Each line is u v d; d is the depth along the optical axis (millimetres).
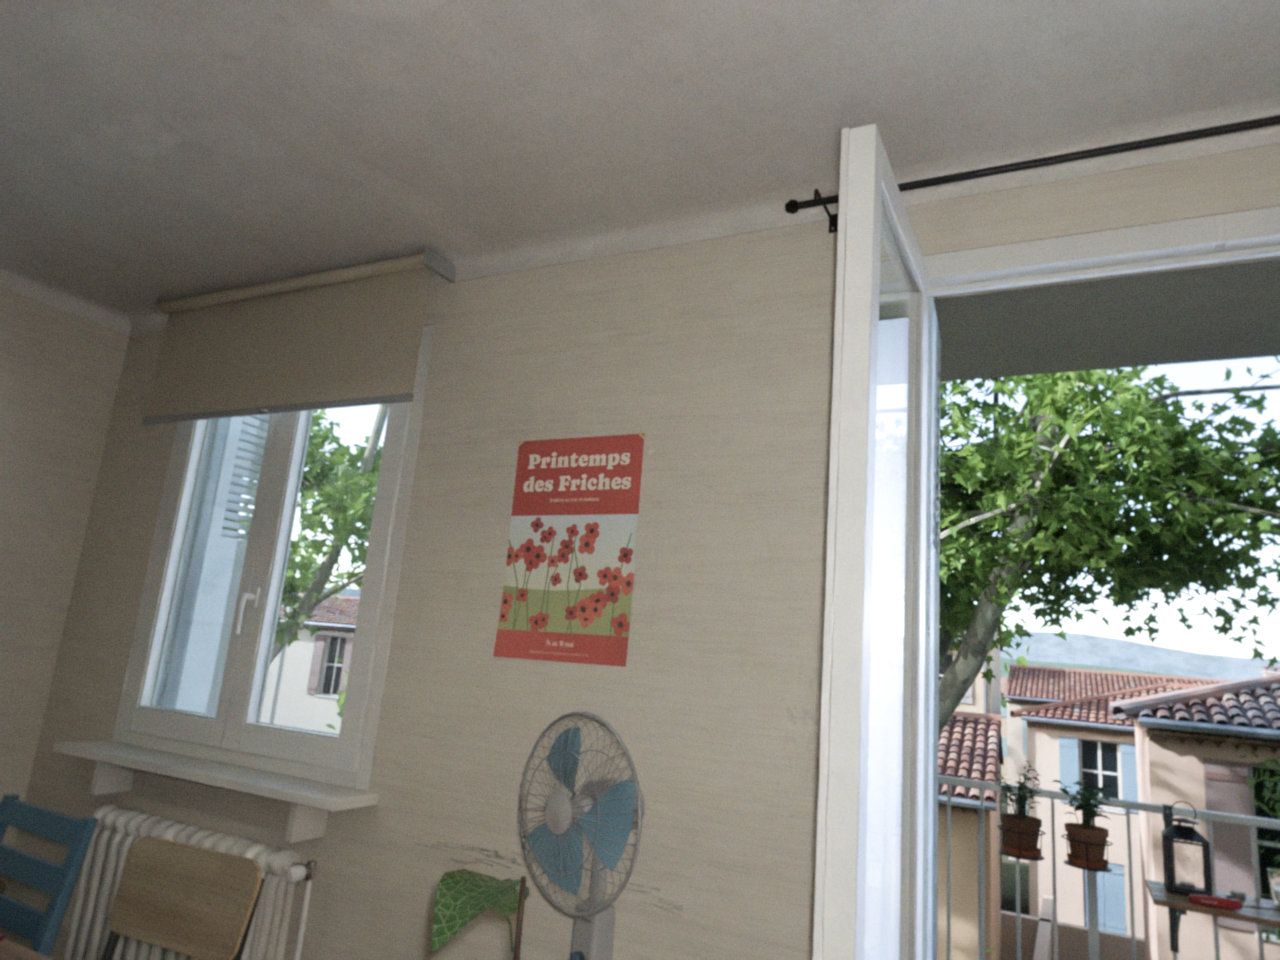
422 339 2625
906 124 1801
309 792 2240
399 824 2253
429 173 2140
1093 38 1525
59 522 3124
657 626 2042
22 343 3029
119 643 2962
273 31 1677
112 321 3310
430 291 2656
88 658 3022
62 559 3131
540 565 2234
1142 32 1502
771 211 2145
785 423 2010
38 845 2913
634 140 1934
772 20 1542
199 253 2717
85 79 1878
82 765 2903
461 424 2473
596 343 2317
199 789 2622
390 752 2320
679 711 1968
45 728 3043
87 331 3230
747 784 1858
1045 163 1699
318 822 2337
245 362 2847
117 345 3330
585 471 2237
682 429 2133
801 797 1800
